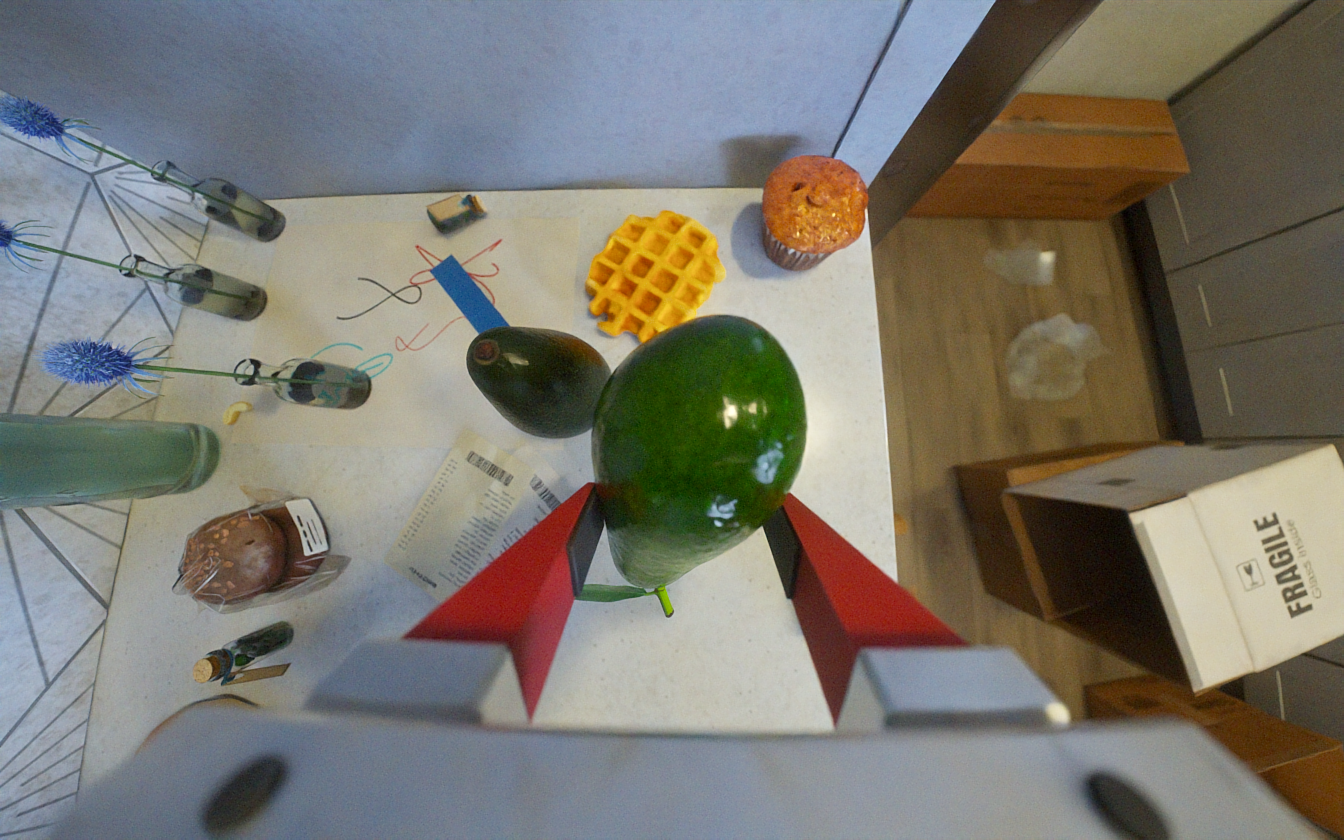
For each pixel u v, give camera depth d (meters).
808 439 0.244
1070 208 1.171
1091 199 1.121
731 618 0.226
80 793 0.219
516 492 0.244
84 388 0.230
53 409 0.217
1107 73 0.992
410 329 0.270
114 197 0.241
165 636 0.236
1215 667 0.561
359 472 0.252
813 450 0.243
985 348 1.168
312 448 0.256
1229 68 0.893
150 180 0.259
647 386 0.080
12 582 0.199
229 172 0.267
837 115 0.217
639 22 0.170
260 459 0.256
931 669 0.053
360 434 0.257
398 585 0.237
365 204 0.292
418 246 0.282
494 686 0.053
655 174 0.271
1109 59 0.953
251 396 0.265
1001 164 0.999
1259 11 0.788
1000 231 1.241
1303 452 0.619
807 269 0.262
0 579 0.195
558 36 0.176
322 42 0.177
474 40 0.178
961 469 1.076
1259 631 0.564
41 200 0.208
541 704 0.221
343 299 0.276
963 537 1.068
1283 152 0.807
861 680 0.056
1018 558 0.910
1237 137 0.893
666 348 0.084
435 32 0.174
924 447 1.120
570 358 0.174
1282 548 0.586
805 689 0.217
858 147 0.236
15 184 0.197
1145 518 0.609
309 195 0.296
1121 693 0.930
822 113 0.216
